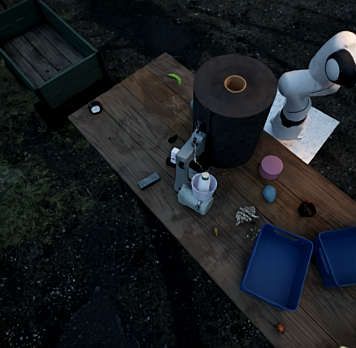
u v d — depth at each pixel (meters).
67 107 2.560
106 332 1.782
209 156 1.338
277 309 1.123
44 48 2.438
